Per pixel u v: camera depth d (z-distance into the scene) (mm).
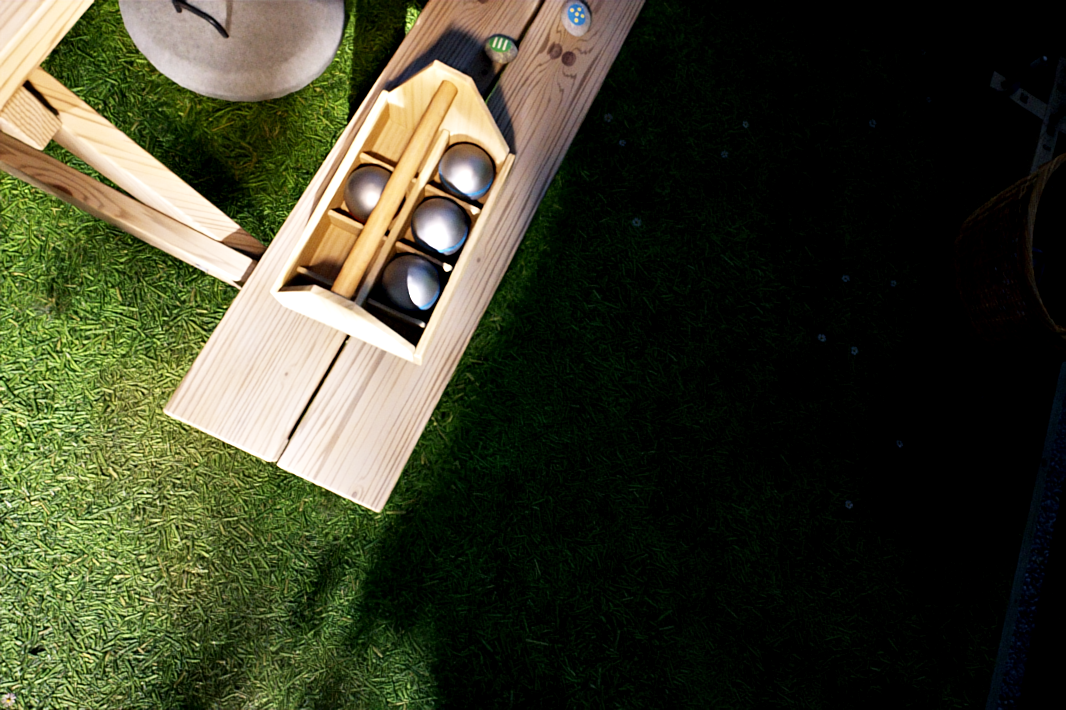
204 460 1060
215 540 1041
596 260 1298
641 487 1228
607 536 1194
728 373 1319
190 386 681
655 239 1339
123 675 977
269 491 1074
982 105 1637
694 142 1408
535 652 1125
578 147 1338
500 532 1150
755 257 1388
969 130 1609
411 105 724
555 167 833
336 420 710
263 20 1164
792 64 1516
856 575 1300
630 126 1377
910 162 1543
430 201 708
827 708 1231
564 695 1122
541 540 1164
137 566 1009
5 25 445
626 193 1344
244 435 685
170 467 1046
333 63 1246
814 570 1280
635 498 1221
